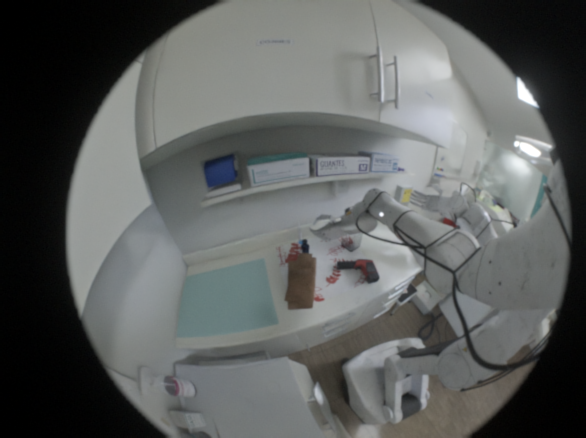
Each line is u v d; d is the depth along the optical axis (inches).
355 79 7.68
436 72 6.94
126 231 7.29
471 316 19.59
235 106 6.52
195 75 3.21
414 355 14.24
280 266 24.15
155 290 11.24
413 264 23.68
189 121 5.47
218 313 16.13
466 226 11.03
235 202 22.06
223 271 22.58
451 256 6.30
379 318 45.67
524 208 26.95
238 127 10.95
